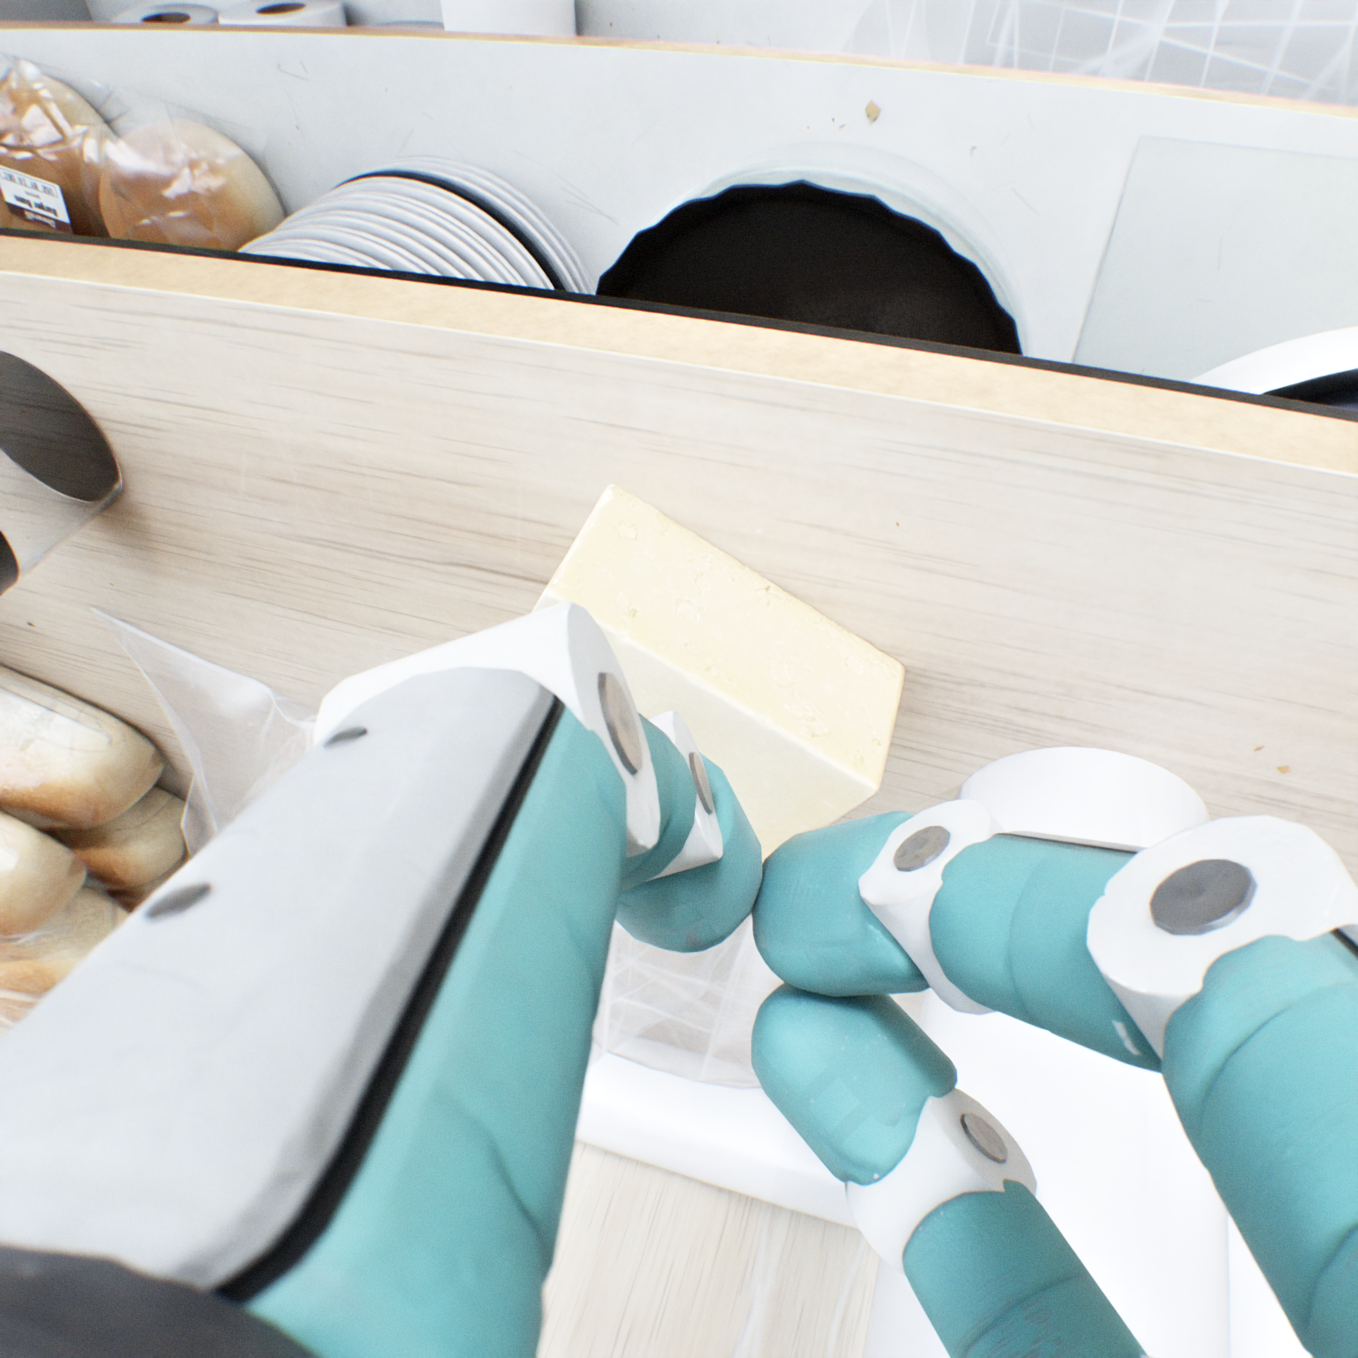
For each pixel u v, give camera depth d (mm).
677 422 225
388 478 272
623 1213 553
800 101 468
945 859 90
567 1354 504
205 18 838
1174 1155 188
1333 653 212
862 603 249
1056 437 196
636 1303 520
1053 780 255
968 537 222
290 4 811
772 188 420
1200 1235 181
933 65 446
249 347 251
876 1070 107
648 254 476
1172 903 63
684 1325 513
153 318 255
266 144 580
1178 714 241
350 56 522
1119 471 197
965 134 455
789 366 210
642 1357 502
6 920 402
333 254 445
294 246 448
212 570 338
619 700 62
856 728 240
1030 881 77
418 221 481
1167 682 235
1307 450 186
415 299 237
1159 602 218
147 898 513
